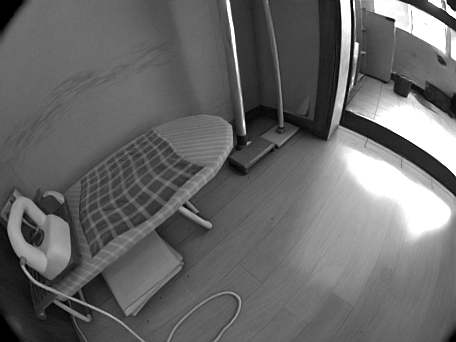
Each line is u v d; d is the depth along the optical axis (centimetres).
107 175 33.8
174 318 28.3
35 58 12.0
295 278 32.8
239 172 58.5
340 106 60.5
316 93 56.6
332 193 47.3
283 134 67.8
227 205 49.8
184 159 33.4
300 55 50.7
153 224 25.3
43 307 9.4
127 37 29.1
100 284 33.0
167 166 32.6
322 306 26.6
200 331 26.1
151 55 37.0
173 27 35.9
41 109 20.6
